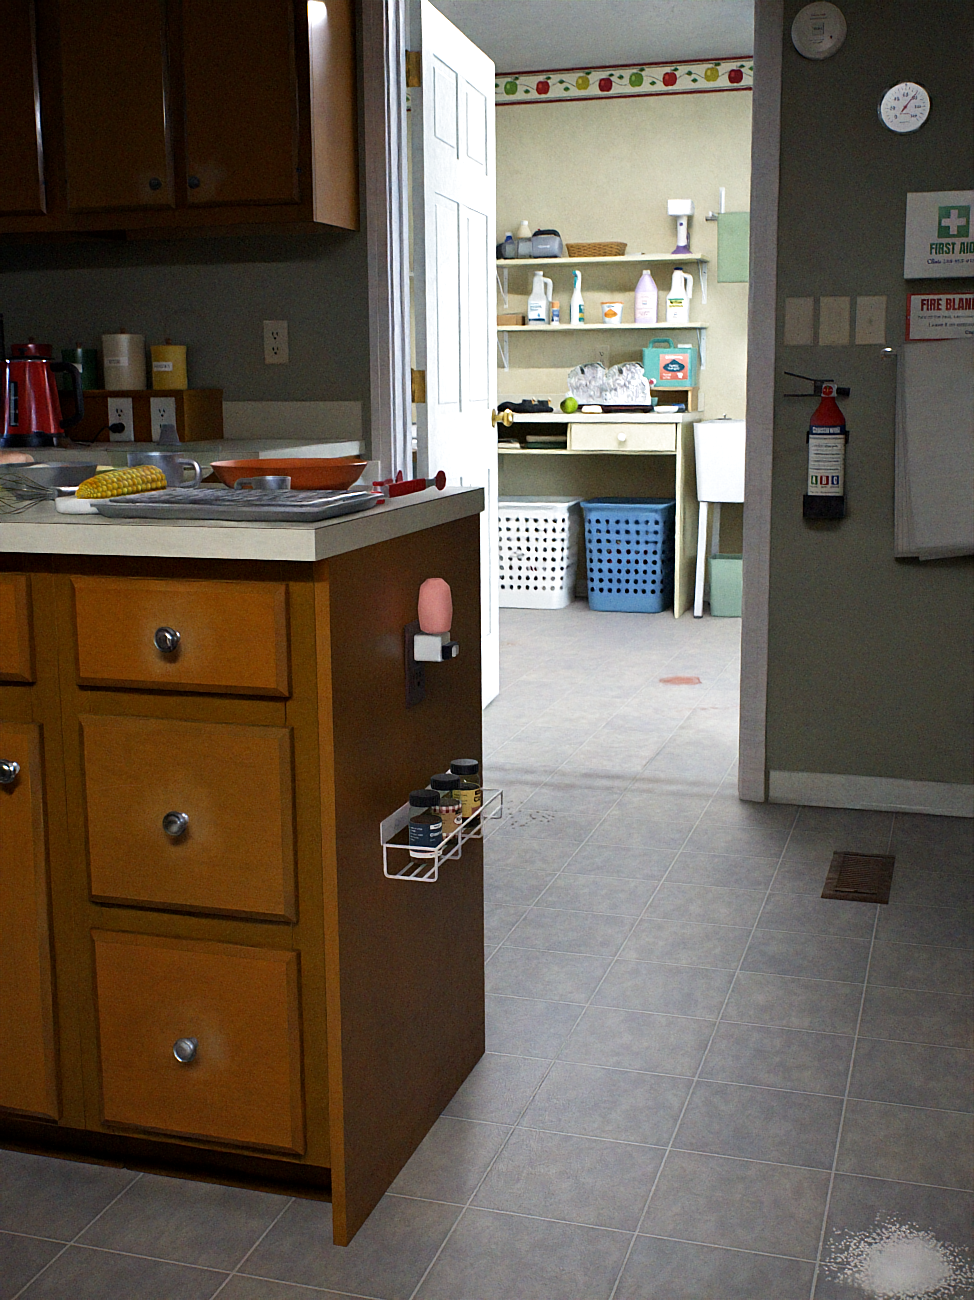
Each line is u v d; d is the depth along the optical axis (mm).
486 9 6003
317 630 1808
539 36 6495
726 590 6848
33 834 1954
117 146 3818
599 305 7302
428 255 4130
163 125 3772
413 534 2061
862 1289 1844
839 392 3658
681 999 2699
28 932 1982
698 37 6543
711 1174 2111
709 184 7056
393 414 4065
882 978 2784
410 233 7518
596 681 5475
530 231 7340
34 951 1984
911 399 3584
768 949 2928
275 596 1796
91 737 1903
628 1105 2311
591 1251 1929
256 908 1874
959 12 3494
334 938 1872
